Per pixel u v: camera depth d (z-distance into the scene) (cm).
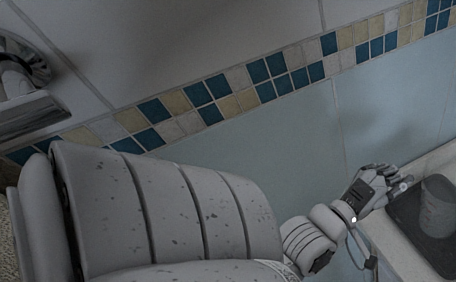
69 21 22.5
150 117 30.5
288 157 45.1
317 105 41.0
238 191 12.7
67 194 8.5
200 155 36.8
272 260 13.3
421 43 43.2
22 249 8.5
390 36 39.4
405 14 38.2
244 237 12.1
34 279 8.8
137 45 25.8
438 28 42.9
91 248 8.4
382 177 35.6
